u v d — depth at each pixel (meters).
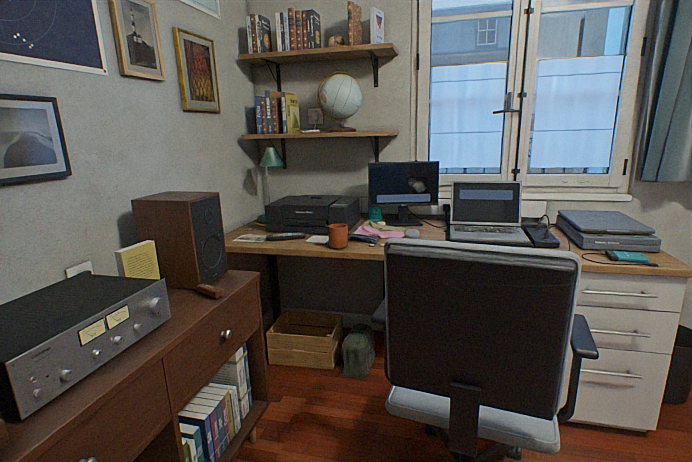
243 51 2.109
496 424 1.037
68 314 0.874
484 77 1.953
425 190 2.021
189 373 1.088
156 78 1.461
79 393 0.803
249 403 1.551
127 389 0.874
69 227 1.170
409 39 1.974
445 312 0.912
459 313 0.900
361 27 1.934
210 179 1.858
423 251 0.908
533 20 1.835
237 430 1.437
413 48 2.022
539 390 0.890
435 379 0.987
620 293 1.378
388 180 2.007
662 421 1.637
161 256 1.304
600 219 1.696
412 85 2.069
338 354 2.175
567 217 1.757
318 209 1.847
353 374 1.985
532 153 1.989
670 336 1.409
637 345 1.444
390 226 1.950
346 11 2.012
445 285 0.889
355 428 1.645
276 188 2.364
